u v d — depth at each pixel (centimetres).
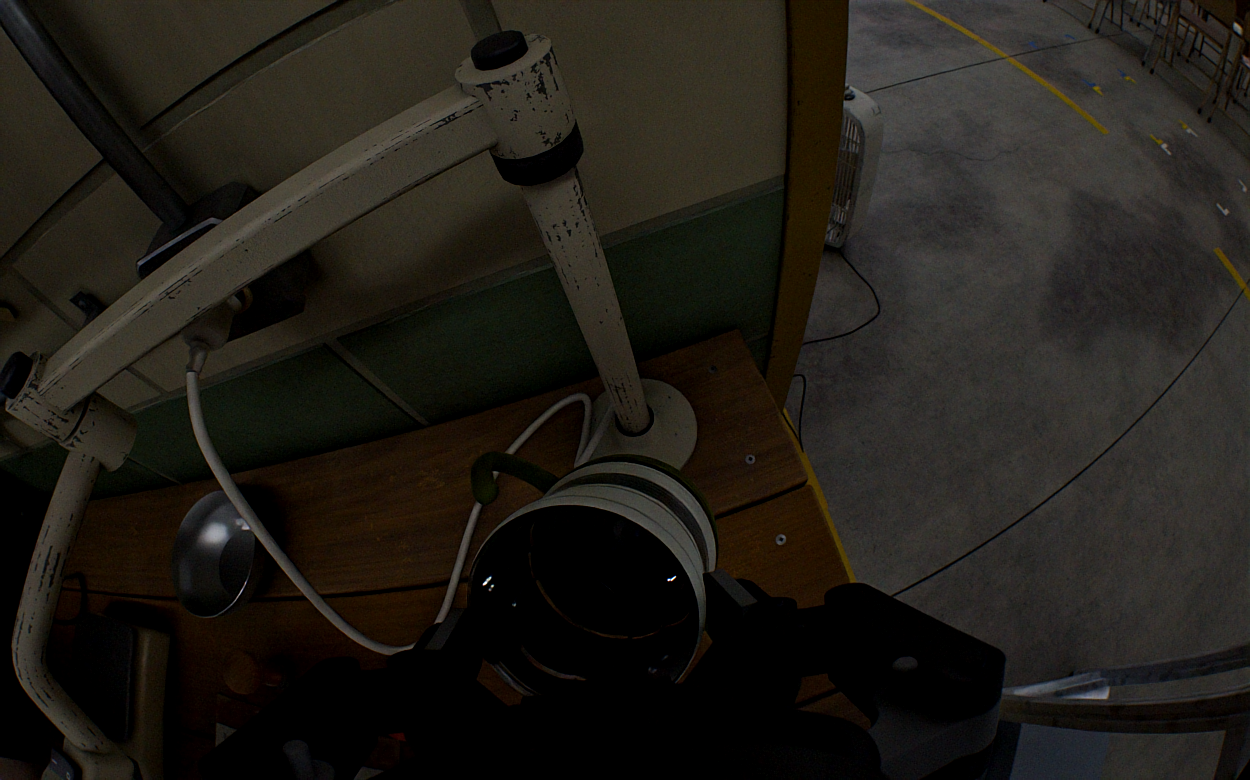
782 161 30.4
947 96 163.7
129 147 19.4
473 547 38.0
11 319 27.6
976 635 62.5
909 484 91.7
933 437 95.4
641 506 13.5
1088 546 57.7
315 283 32.1
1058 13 174.4
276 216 15.5
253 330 28.1
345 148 16.3
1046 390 85.9
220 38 19.2
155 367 35.9
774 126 28.2
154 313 15.8
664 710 5.5
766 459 34.8
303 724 6.5
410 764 5.6
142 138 21.9
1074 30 160.3
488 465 17.6
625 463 18.5
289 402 42.4
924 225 132.4
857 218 124.2
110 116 18.3
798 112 26.9
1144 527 49.1
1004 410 89.7
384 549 40.0
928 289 119.3
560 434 42.3
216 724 30.4
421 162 16.3
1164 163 93.2
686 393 40.8
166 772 26.8
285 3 18.8
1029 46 165.2
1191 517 38.7
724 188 31.6
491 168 27.8
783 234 35.4
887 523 88.7
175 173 23.8
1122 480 60.1
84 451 17.7
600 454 39.1
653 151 28.6
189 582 39.3
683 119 27.2
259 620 38.0
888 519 89.1
